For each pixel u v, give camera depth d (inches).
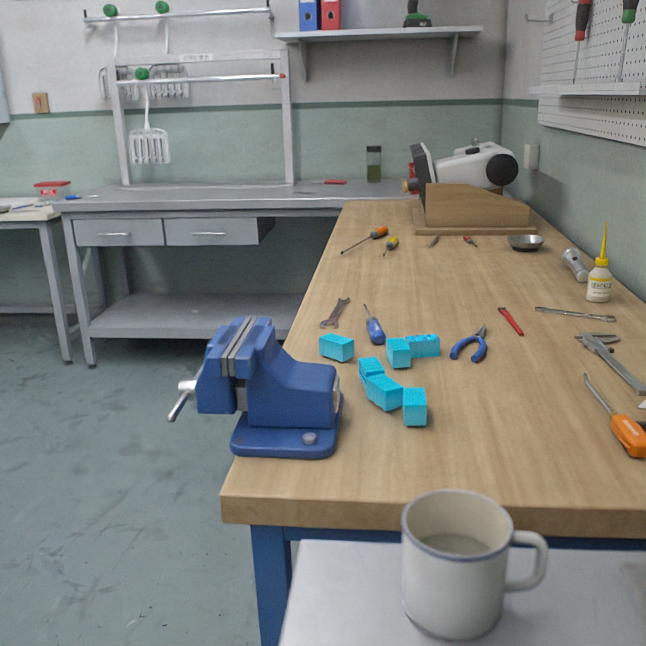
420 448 29.77
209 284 136.21
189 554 69.93
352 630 19.64
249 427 31.00
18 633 59.46
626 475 27.08
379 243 70.73
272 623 30.30
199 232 106.53
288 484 27.30
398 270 59.75
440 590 18.49
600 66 58.90
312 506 26.44
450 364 38.85
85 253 136.66
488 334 43.45
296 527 28.12
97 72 122.98
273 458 29.31
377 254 65.91
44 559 69.47
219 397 30.56
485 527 20.78
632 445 28.08
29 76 124.55
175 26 118.56
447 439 30.47
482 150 75.50
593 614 19.86
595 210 63.51
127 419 100.27
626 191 54.96
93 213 108.79
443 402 34.12
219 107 123.03
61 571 67.62
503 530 19.88
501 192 80.93
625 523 25.20
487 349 40.93
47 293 140.99
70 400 107.16
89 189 131.53
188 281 136.47
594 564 22.02
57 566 68.37
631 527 25.24
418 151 79.00
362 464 28.62
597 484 26.55
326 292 53.73
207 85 121.79
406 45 115.67
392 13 114.00
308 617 20.20
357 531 27.86
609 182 59.34
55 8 119.50
